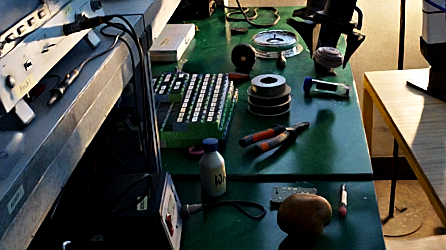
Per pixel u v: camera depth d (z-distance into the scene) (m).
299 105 1.544
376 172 2.766
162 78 1.584
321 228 1.045
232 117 1.494
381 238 1.058
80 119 0.808
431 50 1.595
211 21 2.229
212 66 1.819
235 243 1.073
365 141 1.357
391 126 1.566
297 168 1.270
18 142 0.692
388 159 2.733
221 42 2.010
